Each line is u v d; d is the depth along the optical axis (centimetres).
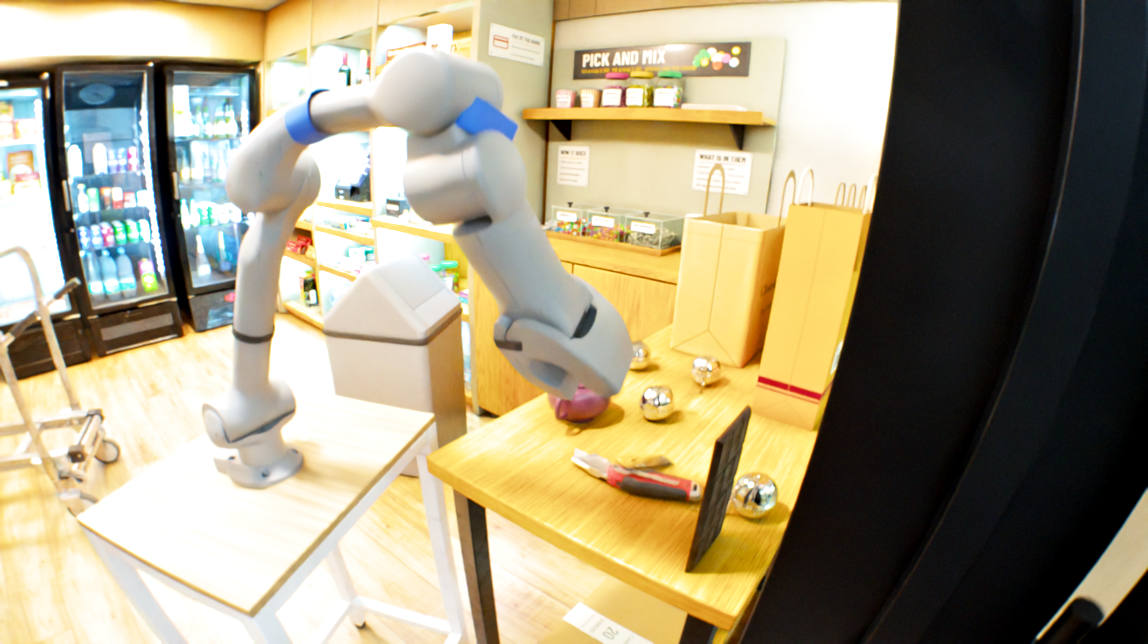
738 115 143.7
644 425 68.1
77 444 113.5
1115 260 11.4
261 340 50.0
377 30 192.7
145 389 197.4
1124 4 8.7
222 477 55.4
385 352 150.5
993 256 13.5
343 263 258.2
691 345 92.9
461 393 186.3
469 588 65.9
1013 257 13.2
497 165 32.9
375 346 150.1
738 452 42.6
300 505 53.3
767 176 159.7
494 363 193.6
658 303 146.0
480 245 35.5
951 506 14.6
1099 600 78.6
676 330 93.9
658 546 45.5
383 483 63.4
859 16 132.1
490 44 166.8
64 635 71.7
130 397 188.1
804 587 19.9
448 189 32.5
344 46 241.1
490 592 66.9
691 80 165.2
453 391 177.1
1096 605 12.8
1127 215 10.9
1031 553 14.1
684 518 49.7
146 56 206.9
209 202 279.3
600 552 44.4
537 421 67.5
